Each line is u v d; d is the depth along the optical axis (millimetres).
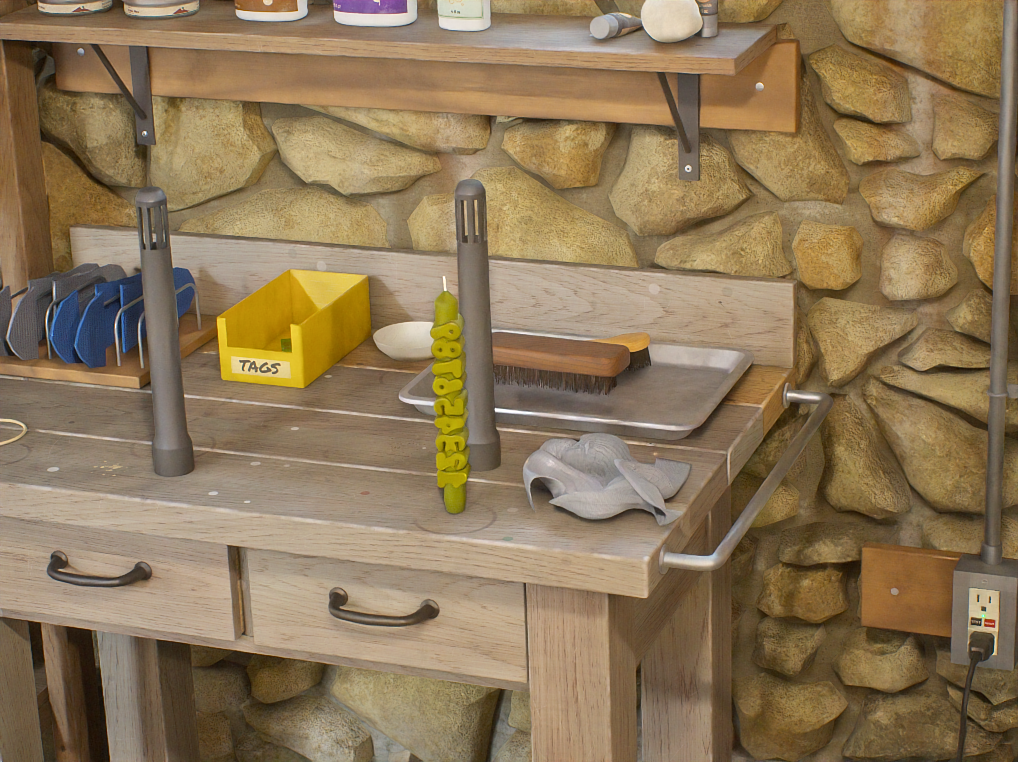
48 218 3008
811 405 2837
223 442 2564
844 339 2728
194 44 2658
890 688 2869
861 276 2761
